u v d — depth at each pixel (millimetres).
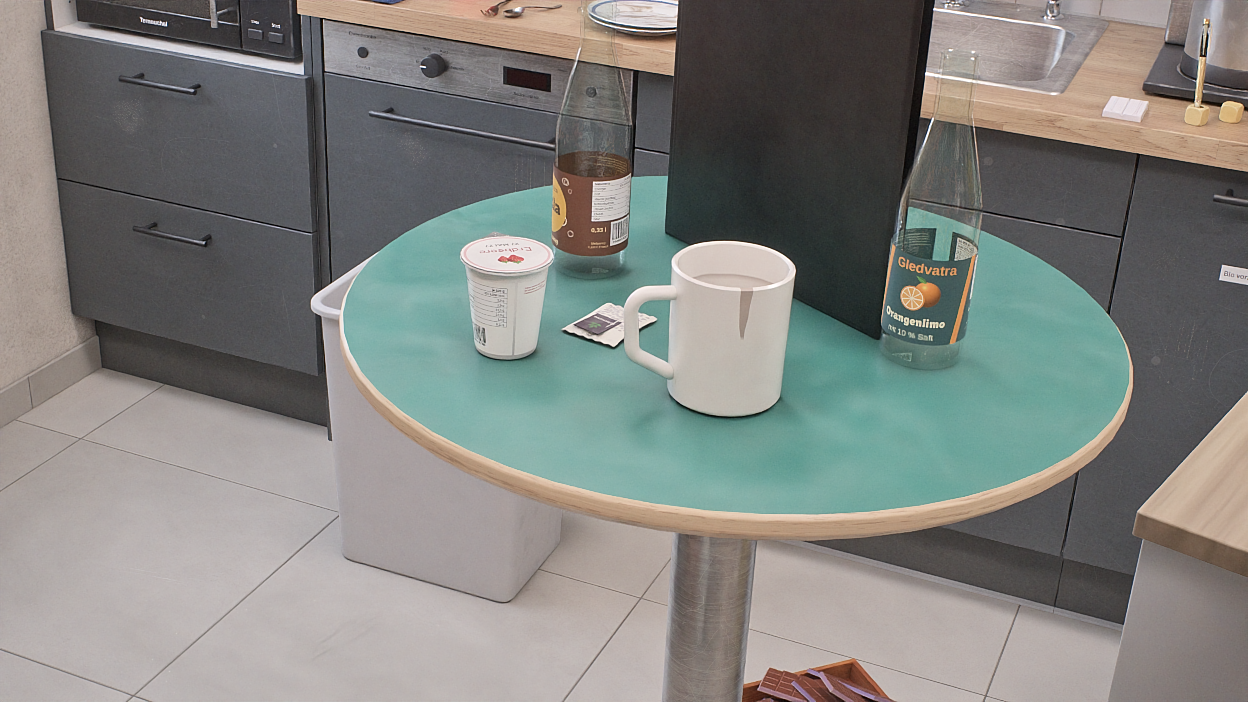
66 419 3297
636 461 1048
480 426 1080
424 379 1137
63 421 3289
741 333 1073
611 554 2943
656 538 2997
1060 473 1072
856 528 1005
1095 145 2386
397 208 2974
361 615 2744
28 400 3310
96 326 3463
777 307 1077
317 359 3170
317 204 3047
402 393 1117
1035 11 2921
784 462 1055
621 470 1037
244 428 3296
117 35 3111
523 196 1462
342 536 2870
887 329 1186
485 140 2843
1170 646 1593
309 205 3029
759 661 2678
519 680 2606
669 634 1384
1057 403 1146
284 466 3169
